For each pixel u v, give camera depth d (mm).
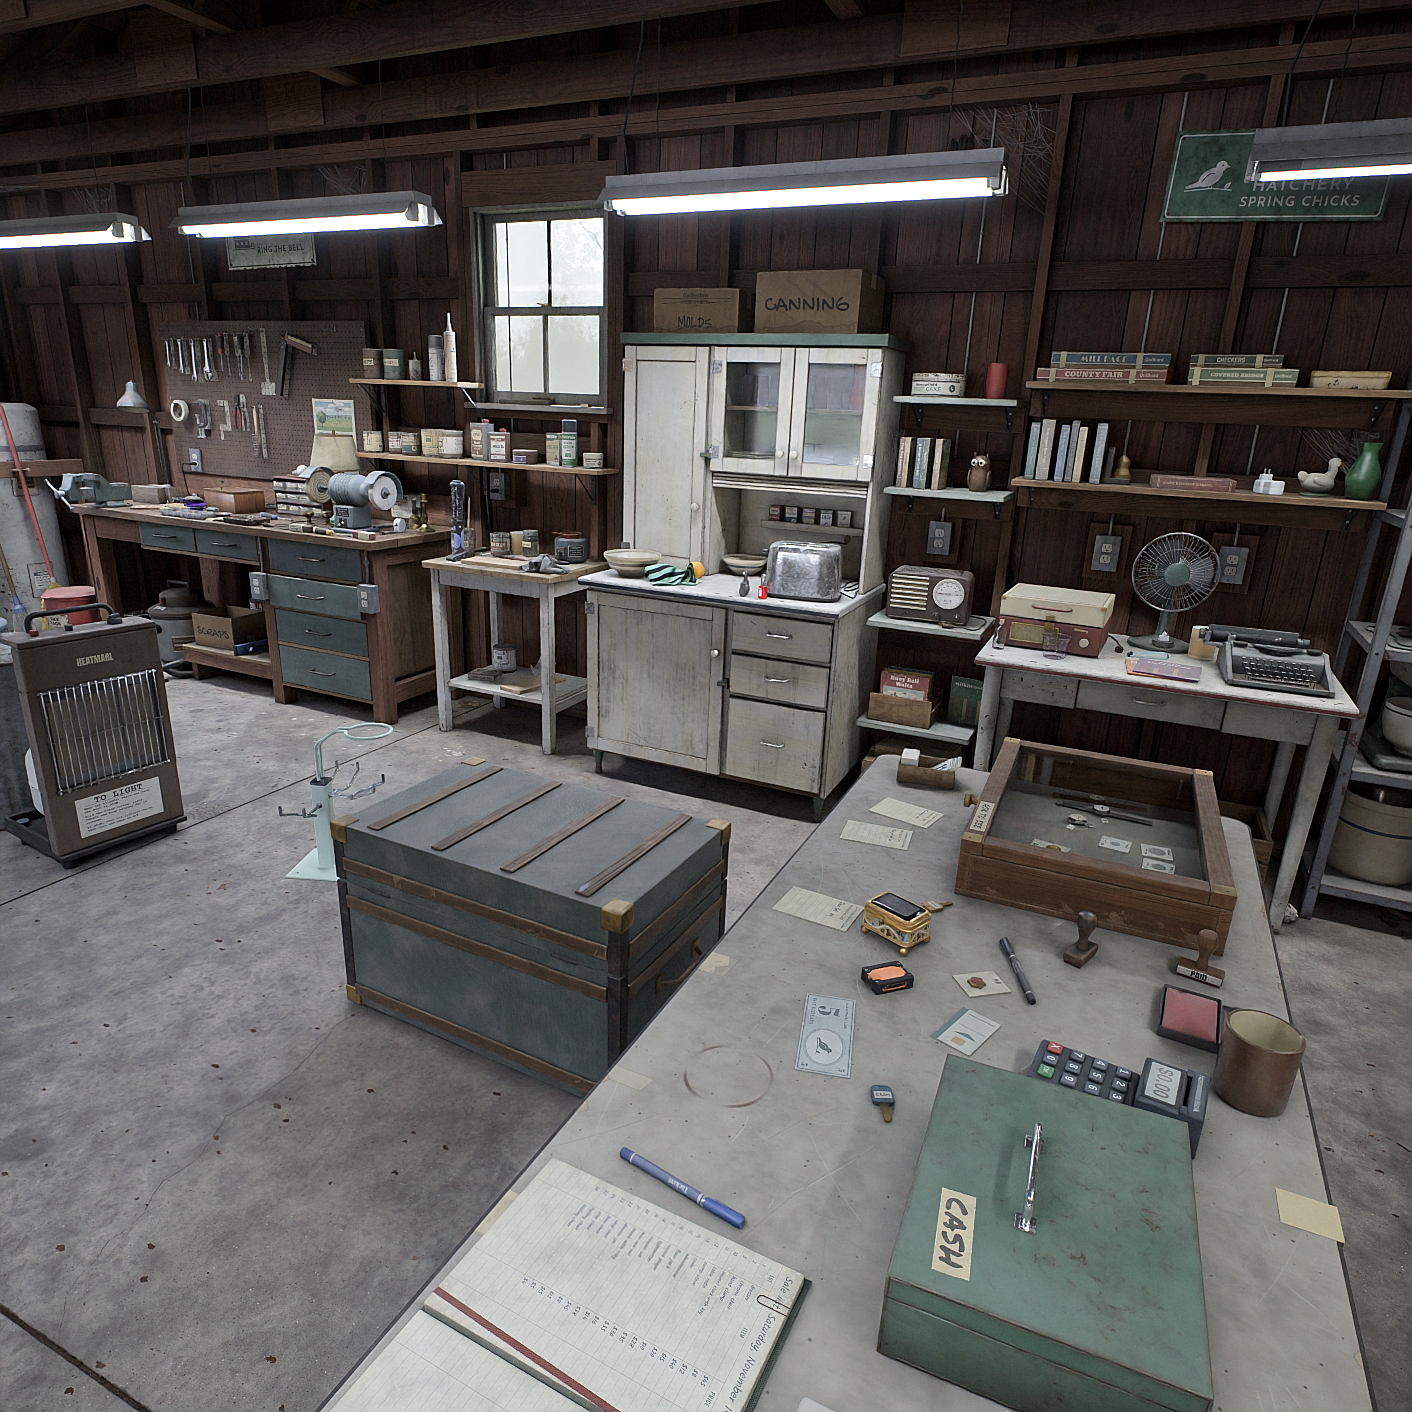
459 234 4135
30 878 2899
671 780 3854
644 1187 935
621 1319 783
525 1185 931
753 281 3674
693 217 3755
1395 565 2614
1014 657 2988
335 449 4428
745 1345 766
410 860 2117
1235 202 2913
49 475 5406
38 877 2906
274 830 3278
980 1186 838
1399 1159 1995
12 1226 1706
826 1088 1081
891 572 3797
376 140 4190
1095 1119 924
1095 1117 927
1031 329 3257
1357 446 3020
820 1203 924
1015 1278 750
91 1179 1814
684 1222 879
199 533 4524
